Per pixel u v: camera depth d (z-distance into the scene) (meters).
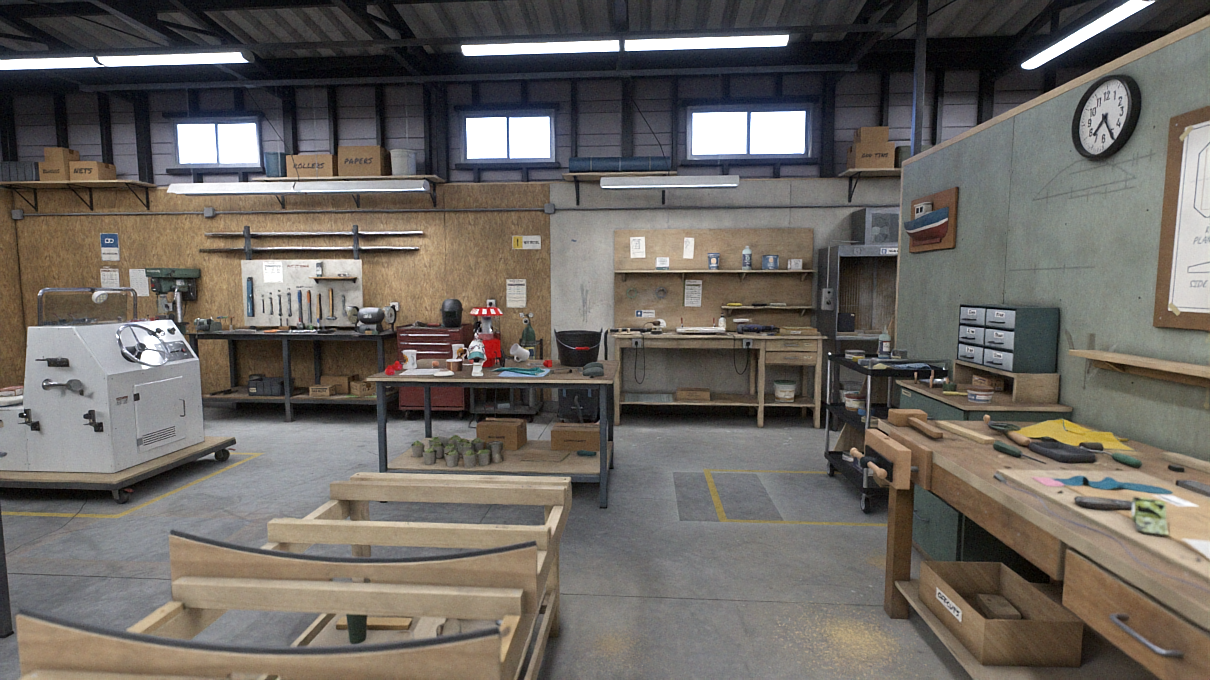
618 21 4.387
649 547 3.067
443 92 6.103
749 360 6.126
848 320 5.527
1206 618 1.016
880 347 4.067
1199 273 1.872
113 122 6.499
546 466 3.745
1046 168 2.612
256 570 1.504
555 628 2.285
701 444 5.047
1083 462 1.840
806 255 5.968
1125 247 2.180
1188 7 5.010
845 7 5.165
